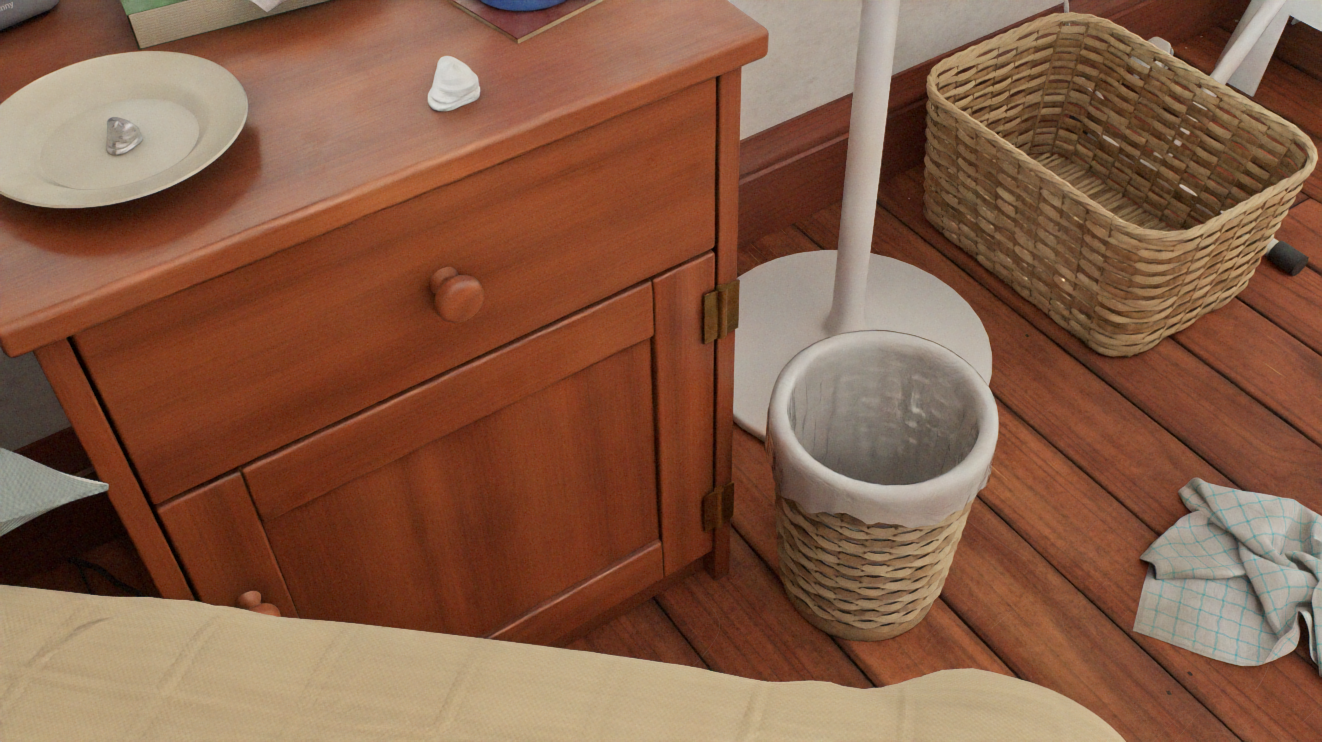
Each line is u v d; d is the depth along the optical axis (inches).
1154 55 60.21
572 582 44.23
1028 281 58.85
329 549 36.18
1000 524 51.05
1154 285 53.31
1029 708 19.17
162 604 20.99
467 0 33.58
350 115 30.39
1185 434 54.08
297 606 36.86
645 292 36.86
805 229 63.80
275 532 34.54
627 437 40.99
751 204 61.42
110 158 29.11
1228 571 48.63
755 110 58.67
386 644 20.01
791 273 60.25
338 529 35.89
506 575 41.77
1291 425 54.42
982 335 57.50
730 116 34.49
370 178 28.70
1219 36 74.88
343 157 29.26
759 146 59.78
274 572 35.11
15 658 19.67
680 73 31.75
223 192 28.47
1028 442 53.94
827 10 57.42
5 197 28.53
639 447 41.69
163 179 27.85
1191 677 46.17
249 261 27.92
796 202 63.26
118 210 28.12
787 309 58.04
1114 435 54.12
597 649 47.56
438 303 31.29
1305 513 50.16
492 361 34.97
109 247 27.26
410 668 19.52
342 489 35.01
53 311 26.03
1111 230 52.25
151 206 28.19
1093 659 46.77
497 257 32.77
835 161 63.06
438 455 36.40
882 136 48.99
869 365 45.58
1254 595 48.28
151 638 19.99
